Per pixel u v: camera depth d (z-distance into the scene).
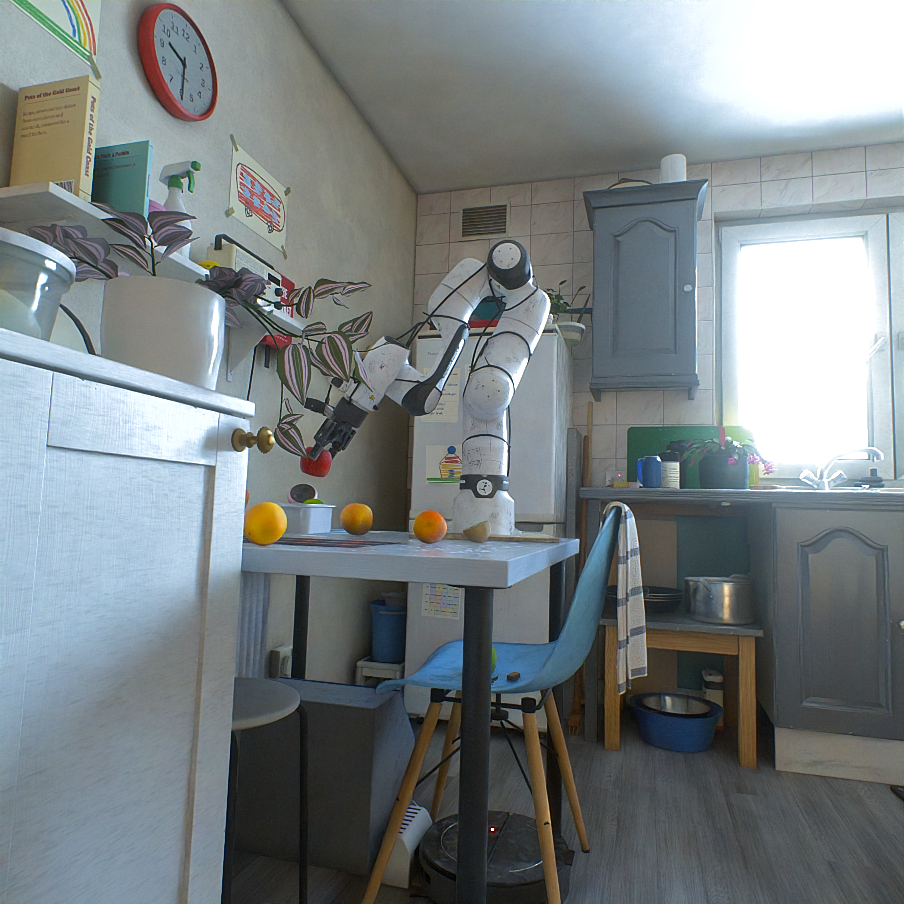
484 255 3.230
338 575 0.922
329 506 1.598
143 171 1.308
